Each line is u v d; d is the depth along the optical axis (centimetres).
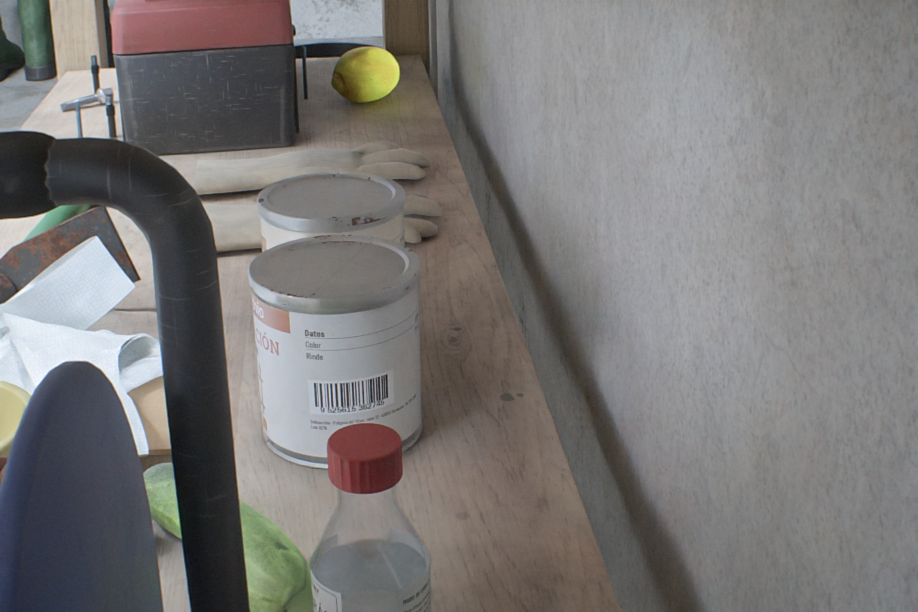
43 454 29.6
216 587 36.3
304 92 165.0
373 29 322.5
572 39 98.0
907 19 40.0
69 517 32.0
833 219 47.8
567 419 109.2
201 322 33.8
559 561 69.9
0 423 72.3
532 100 119.2
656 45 72.9
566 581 68.1
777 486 55.8
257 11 137.3
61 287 92.6
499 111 143.1
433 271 109.5
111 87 174.5
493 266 110.5
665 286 74.3
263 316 77.0
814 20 48.4
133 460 42.6
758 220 56.9
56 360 85.9
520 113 127.4
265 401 80.2
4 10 309.4
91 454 35.5
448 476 78.4
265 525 65.6
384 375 77.6
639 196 79.4
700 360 67.6
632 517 85.7
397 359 78.0
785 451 54.6
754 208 57.3
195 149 142.9
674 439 73.7
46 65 285.0
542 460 80.1
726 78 60.2
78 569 32.6
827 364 49.2
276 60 139.8
